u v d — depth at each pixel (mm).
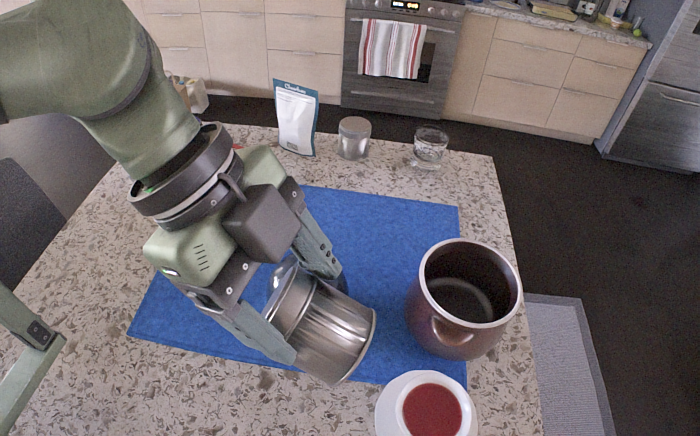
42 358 435
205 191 191
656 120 2254
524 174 2402
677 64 1961
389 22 2189
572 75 2323
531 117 2614
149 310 595
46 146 2424
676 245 1998
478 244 575
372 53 2352
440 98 2580
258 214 198
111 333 562
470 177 889
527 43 2237
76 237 700
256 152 228
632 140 2402
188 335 570
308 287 295
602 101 2405
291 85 810
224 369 539
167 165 184
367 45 2320
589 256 1912
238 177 206
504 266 554
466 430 434
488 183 877
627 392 1367
